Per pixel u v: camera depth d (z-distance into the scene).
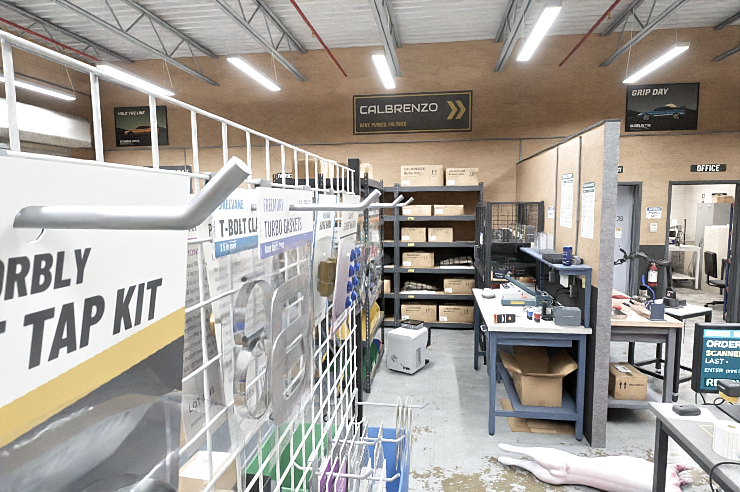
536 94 6.420
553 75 6.363
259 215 0.305
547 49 6.340
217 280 0.429
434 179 6.371
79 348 0.137
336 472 0.694
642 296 3.746
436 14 5.573
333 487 0.674
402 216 6.395
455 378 4.679
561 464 2.857
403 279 6.961
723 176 6.191
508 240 4.968
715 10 5.542
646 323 3.497
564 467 2.857
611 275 3.199
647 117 6.245
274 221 0.332
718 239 8.679
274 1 5.223
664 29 6.109
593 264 3.317
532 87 6.418
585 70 6.299
